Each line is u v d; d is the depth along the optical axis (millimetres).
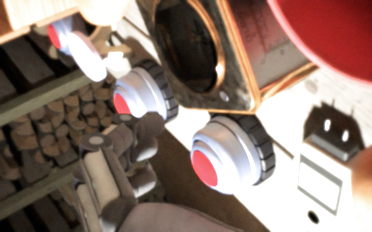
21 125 1784
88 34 655
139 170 211
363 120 313
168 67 282
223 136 420
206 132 429
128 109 542
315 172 343
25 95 1599
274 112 398
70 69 1728
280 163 428
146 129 189
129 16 551
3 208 1849
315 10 201
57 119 1872
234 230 124
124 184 146
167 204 131
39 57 1774
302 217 389
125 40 596
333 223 355
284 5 198
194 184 1585
